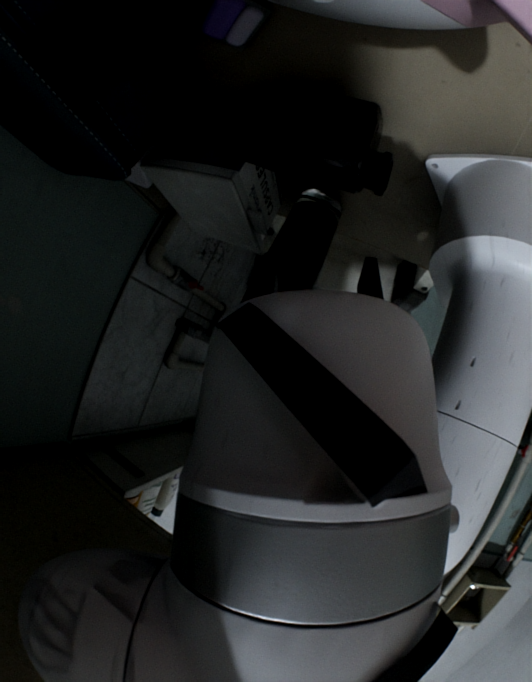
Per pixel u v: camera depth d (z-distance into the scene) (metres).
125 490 0.394
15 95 0.069
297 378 0.056
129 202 0.361
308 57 0.119
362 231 0.316
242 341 0.068
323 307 0.071
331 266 0.855
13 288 0.246
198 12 0.093
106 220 0.339
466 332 0.134
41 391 0.336
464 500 0.104
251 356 0.064
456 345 0.138
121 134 0.135
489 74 0.065
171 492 0.700
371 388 0.061
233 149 0.163
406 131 0.147
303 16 0.085
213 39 0.119
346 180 0.142
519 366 0.108
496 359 0.115
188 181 0.214
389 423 0.058
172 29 0.104
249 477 0.054
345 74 0.123
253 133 0.148
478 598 0.551
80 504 0.293
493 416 0.109
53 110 0.087
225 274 0.718
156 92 0.138
